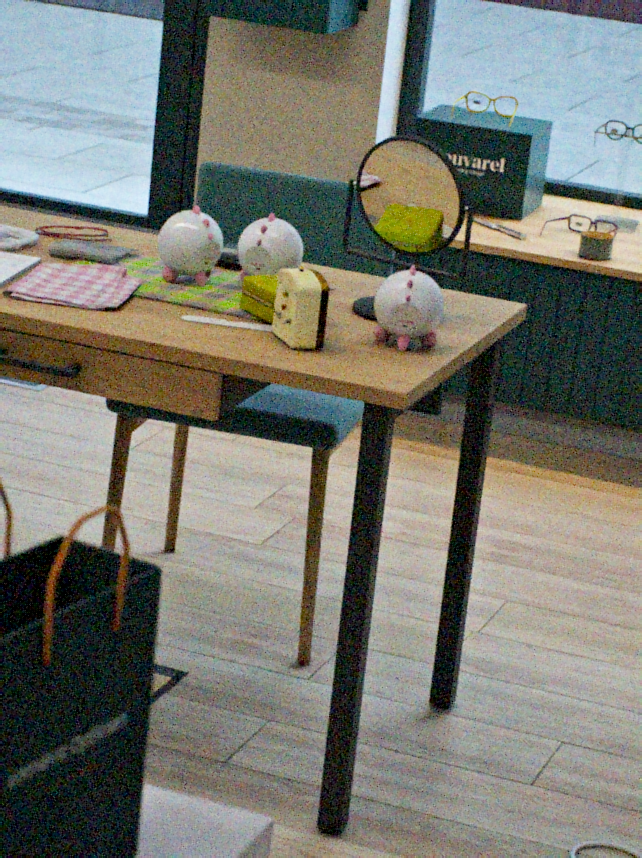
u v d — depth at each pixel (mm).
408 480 5637
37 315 3846
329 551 5139
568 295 5880
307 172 6605
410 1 6552
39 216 4489
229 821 1887
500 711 4437
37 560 1766
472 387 4242
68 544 1619
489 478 5710
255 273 4097
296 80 6550
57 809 1702
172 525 5010
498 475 5738
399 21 6498
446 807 4042
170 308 3967
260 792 4025
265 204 4741
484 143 6170
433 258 5969
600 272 5817
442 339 3955
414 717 4373
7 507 1730
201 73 6673
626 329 5844
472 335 3998
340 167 6568
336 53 6492
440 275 4014
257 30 6553
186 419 4463
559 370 5935
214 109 6653
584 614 4941
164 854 1825
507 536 5340
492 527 5386
